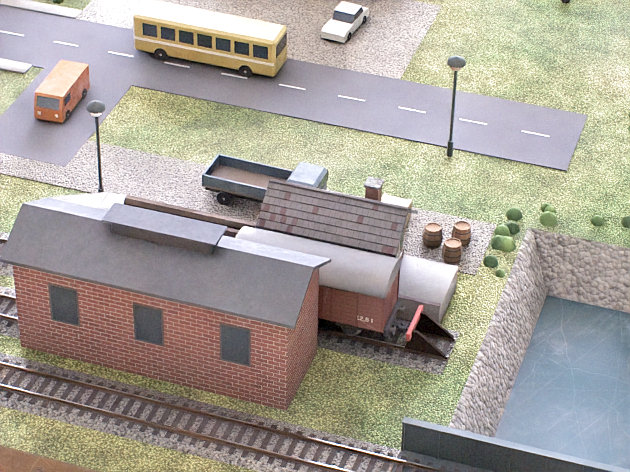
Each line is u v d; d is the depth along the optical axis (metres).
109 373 1.005
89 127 1.215
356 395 0.994
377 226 1.029
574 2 1.379
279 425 0.970
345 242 1.029
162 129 1.216
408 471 0.944
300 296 0.946
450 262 1.093
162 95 1.252
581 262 1.119
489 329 1.046
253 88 1.261
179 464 0.945
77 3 1.361
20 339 1.019
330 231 1.033
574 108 1.250
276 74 1.278
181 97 1.251
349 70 1.285
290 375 0.974
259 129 1.219
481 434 0.998
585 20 1.356
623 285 1.111
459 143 1.208
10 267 1.081
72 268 0.972
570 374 1.057
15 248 0.983
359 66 1.290
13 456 0.955
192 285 0.958
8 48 1.301
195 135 1.211
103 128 1.215
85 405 0.975
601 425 1.020
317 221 1.037
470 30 1.339
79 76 1.230
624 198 1.160
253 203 1.144
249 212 1.136
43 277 0.985
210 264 0.962
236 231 1.078
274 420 0.975
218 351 0.974
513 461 0.937
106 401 0.983
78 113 1.229
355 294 1.004
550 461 0.929
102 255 0.974
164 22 1.272
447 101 1.253
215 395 0.991
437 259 1.099
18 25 1.329
